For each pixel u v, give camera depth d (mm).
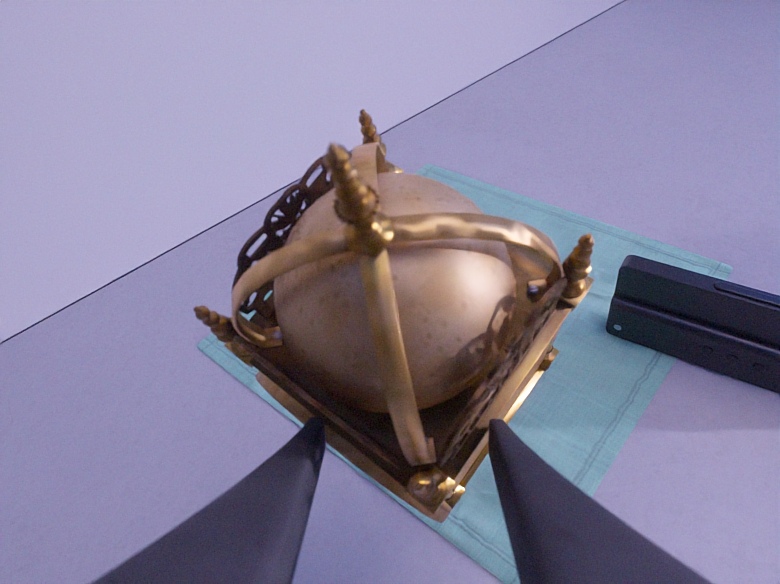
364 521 329
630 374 373
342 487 346
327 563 315
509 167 559
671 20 745
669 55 678
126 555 334
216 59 482
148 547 97
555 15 732
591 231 476
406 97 637
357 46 565
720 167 515
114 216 490
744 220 462
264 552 96
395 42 592
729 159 521
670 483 321
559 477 119
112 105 447
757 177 498
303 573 313
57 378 441
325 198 136
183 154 503
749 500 308
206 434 386
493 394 152
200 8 455
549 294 127
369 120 154
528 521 105
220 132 515
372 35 570
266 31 498
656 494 317
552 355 233
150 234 519
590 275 441
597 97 631
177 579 89
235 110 515
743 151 527
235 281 147
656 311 367
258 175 562
